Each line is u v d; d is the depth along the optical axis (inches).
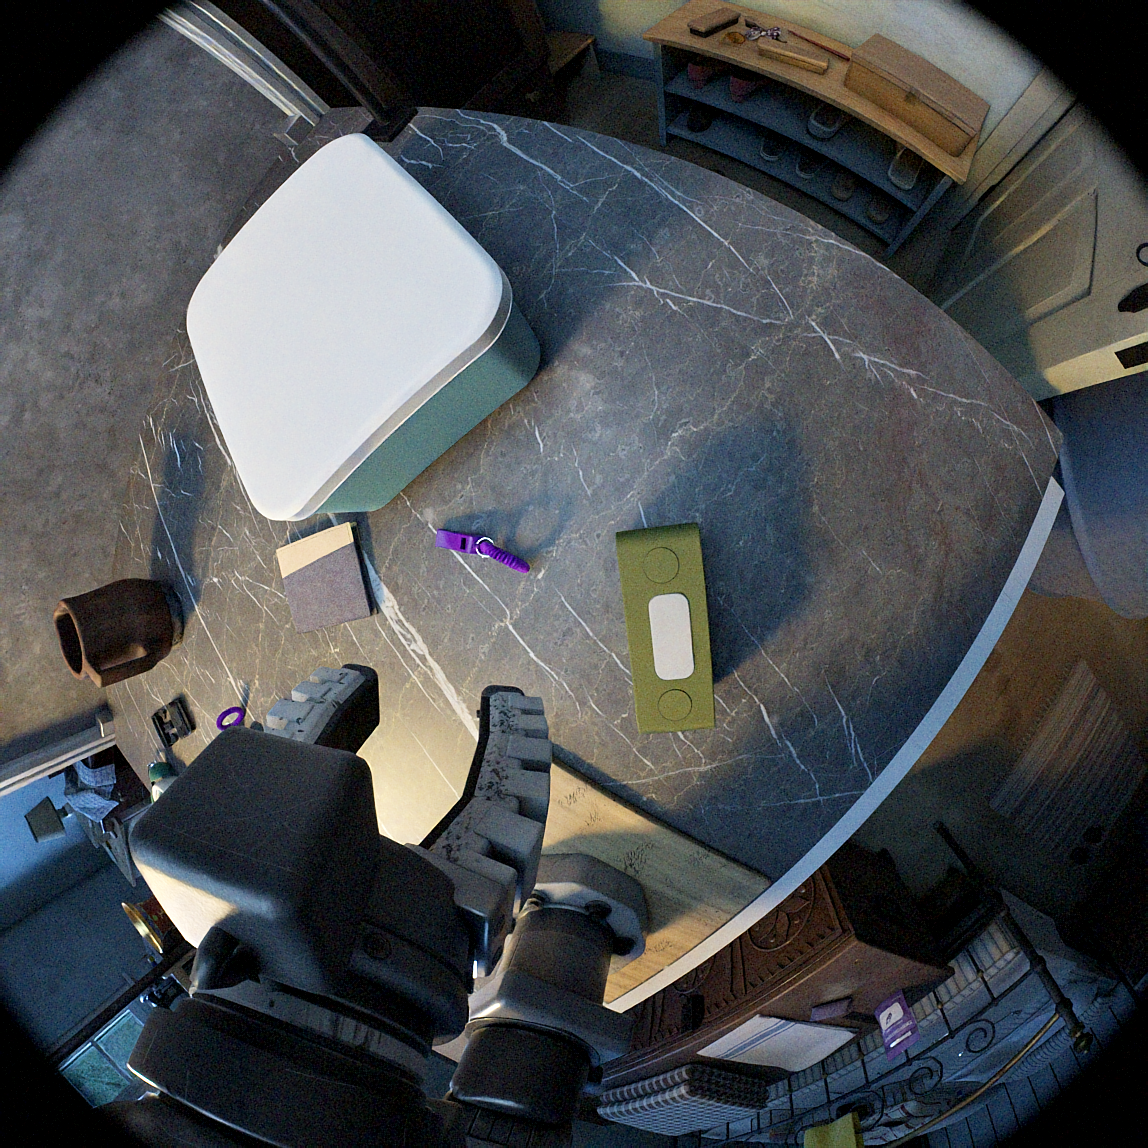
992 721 38.51
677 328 13.07
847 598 13.24
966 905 35.89
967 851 40.68
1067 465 16.27
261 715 18.95
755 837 14.96
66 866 39.70
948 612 12.48
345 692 4.81
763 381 12.81
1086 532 16.19
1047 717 36.18
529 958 11.89
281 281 9.90
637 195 12.43
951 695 12.88
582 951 12.40
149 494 19.10
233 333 10.47
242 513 17.46
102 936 38.72
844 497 12.82
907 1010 20.62
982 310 18.75
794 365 12.51
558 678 15.50
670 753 15.12
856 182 29.62
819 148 25.12
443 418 12.21
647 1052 30.89
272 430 10.53
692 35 18.69
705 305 12.75
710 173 11.73
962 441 11.53
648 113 35.74
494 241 13.66
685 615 11.31
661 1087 27.19
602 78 35.39
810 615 13.57
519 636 15.56
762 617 13.89
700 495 13.75
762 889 14.76
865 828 43.45
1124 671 31.85
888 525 12.62
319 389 10.07
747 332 12.64
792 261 11.84
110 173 6.90
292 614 16.95
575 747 15.77
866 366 11.97
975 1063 20.84
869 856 39.69
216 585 18.45
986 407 11.06
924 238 32.08
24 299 6.95
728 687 14.42
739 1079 26.83
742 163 35.20
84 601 13.71
